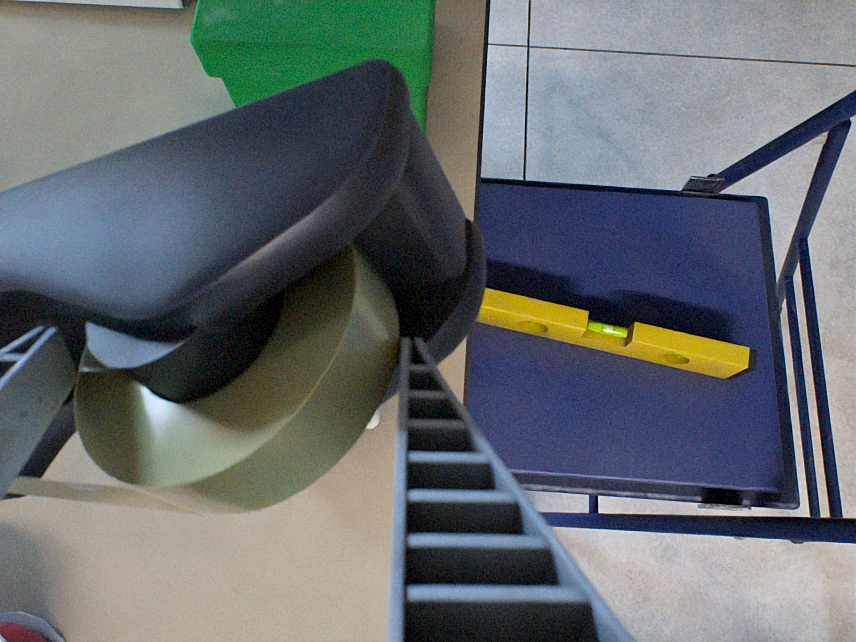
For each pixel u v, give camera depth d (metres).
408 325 0.138
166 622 0.365
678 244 0.718
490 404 0.657
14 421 0.109
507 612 0.078
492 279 0.701
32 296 0.120
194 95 0.481
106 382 0.125
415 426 0.103
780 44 1.375
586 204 0.732
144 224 0.113
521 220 0.725
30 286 0.119
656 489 0.642
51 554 0.377
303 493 0.388
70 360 0.127
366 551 0.378
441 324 0.136
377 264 0.134
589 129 1.305
